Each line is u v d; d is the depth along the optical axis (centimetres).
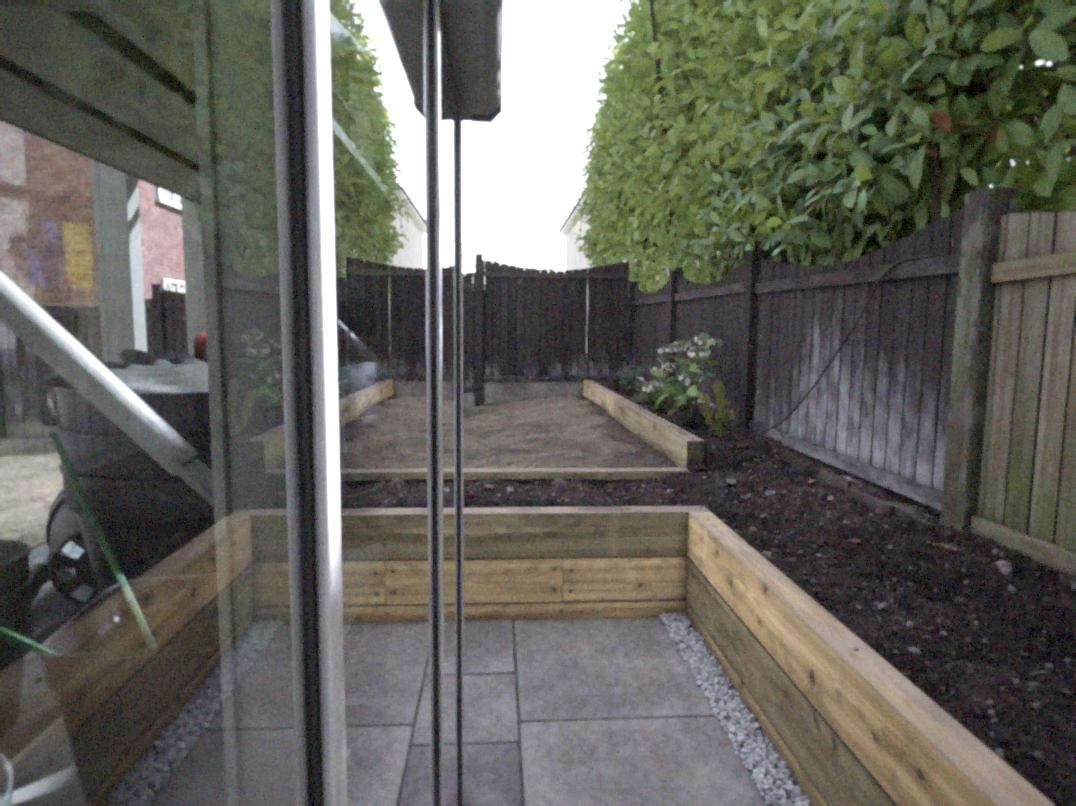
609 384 840.4
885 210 289.7
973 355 229.2
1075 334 194.5
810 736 176.5
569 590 289.7
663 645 266.3
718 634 249.9
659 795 180.2
